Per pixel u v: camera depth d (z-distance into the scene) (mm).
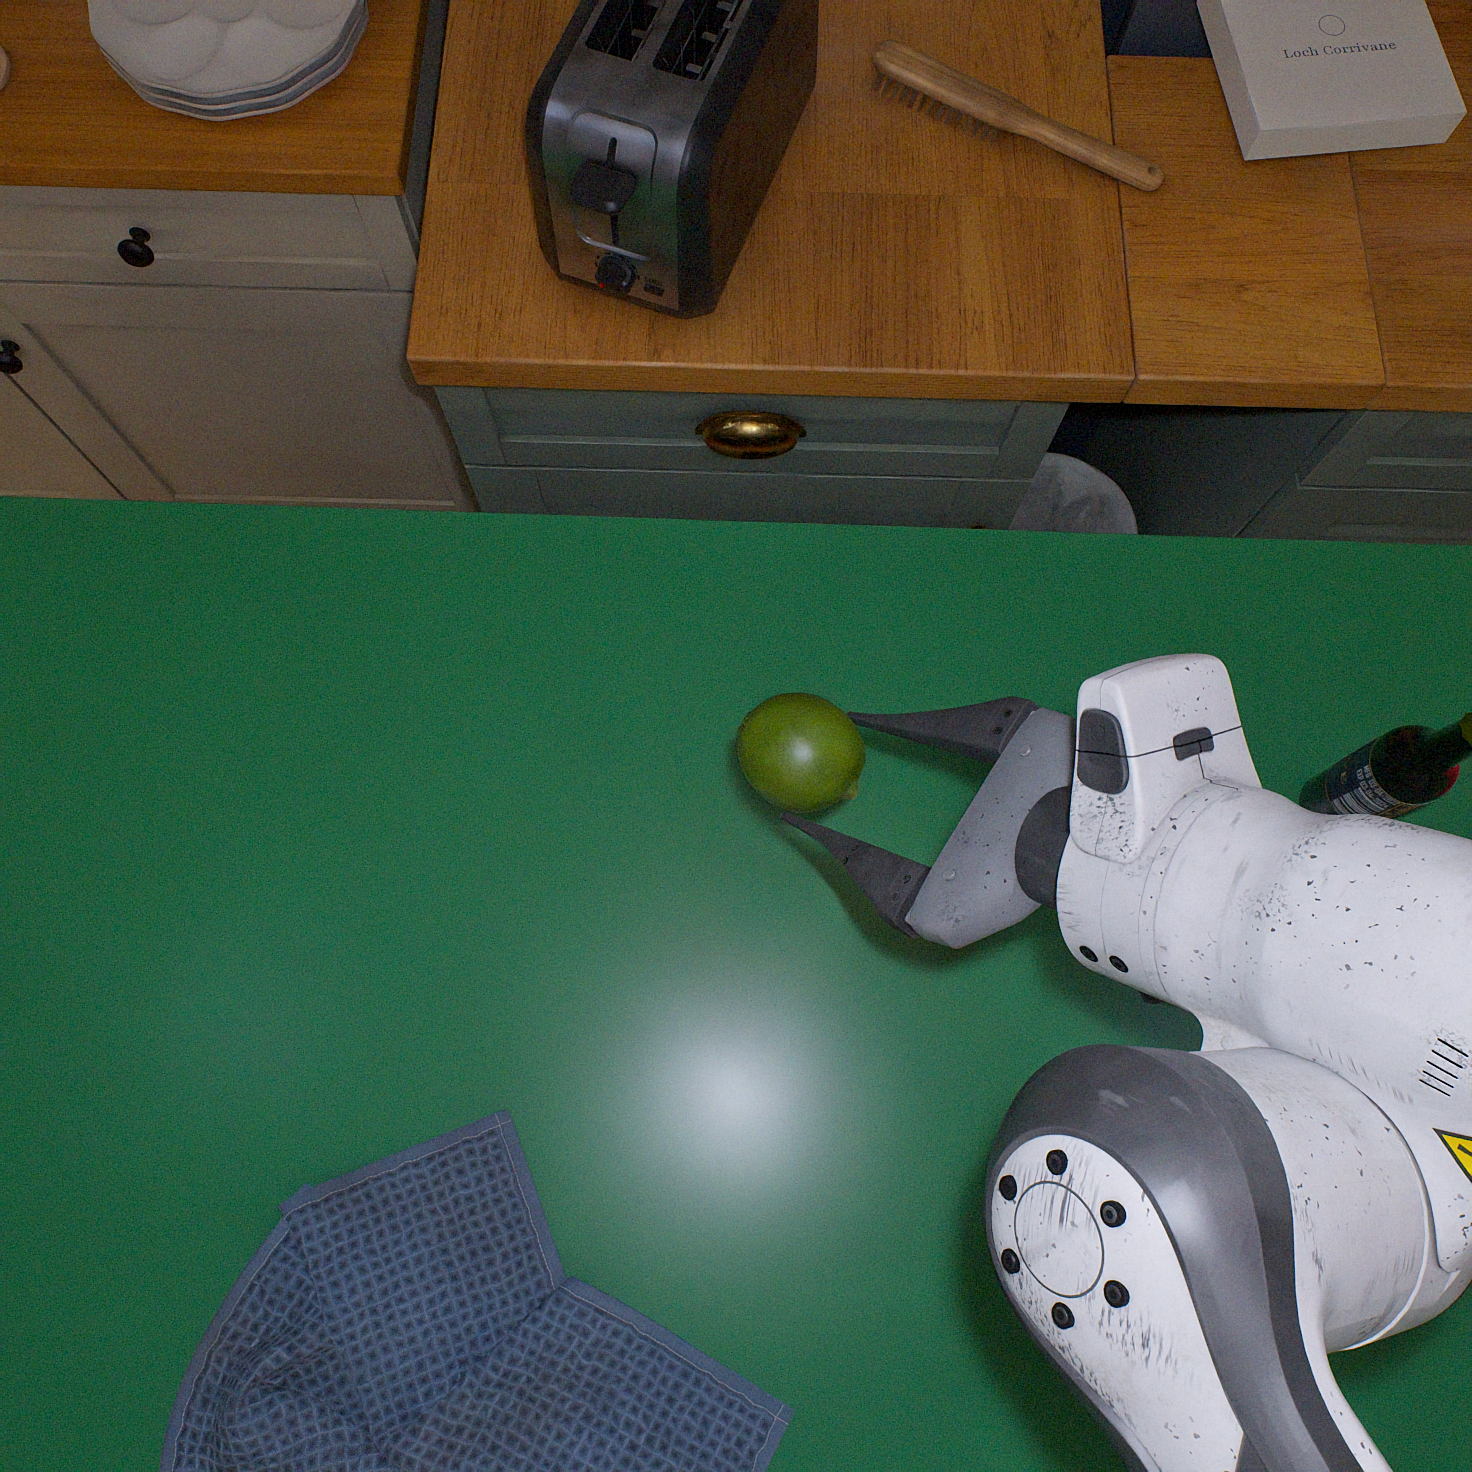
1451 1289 383
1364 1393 809
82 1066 863
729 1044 873
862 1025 878
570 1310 805
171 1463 785
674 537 997
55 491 1770
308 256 1273
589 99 838
